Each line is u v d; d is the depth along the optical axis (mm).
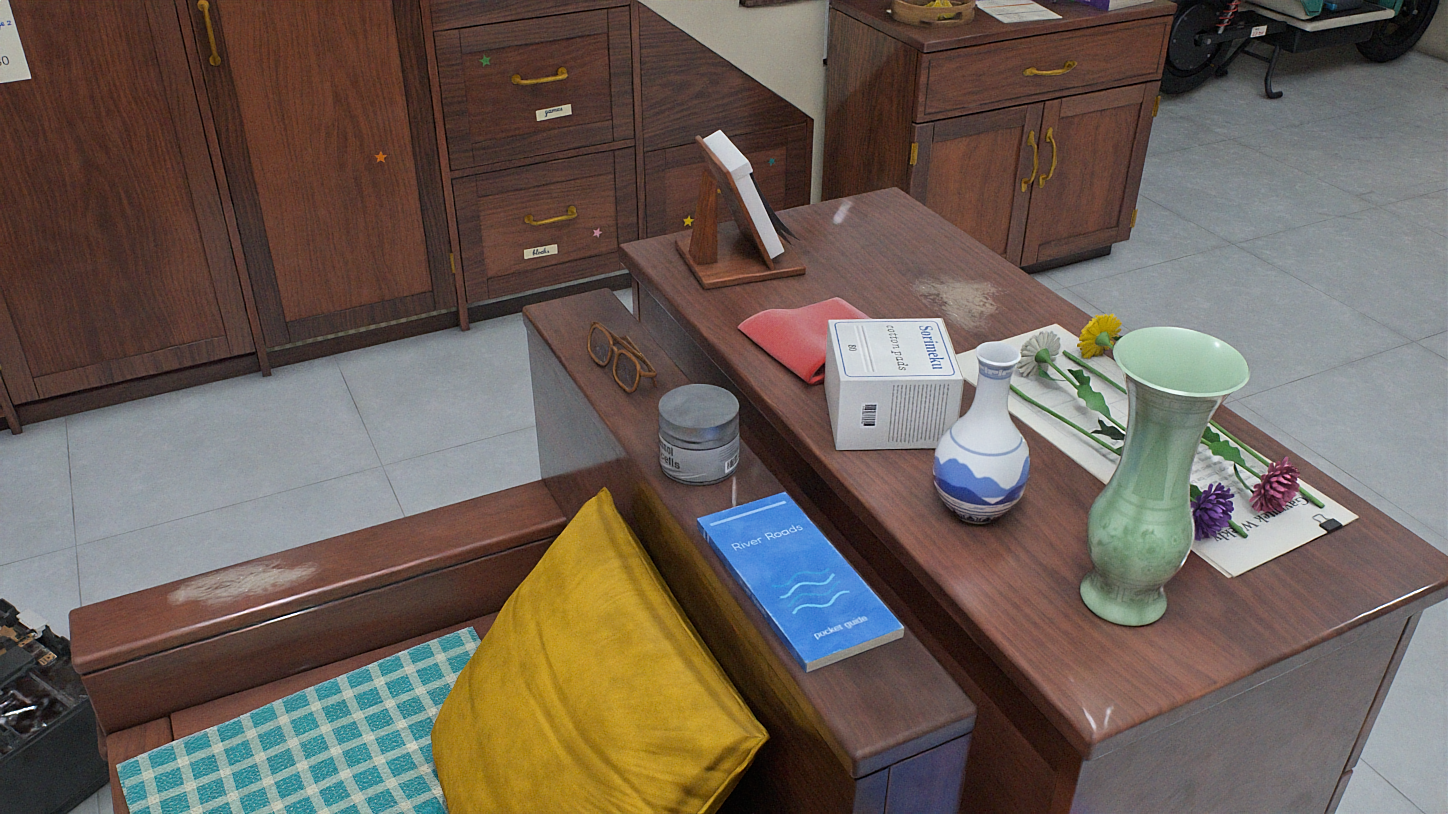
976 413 1095
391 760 1420
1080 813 1012
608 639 1167
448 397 2792
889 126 2905
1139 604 1024
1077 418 1288
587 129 2912
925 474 1209
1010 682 1040
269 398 2790
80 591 2248
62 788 1813
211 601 1481
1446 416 2723
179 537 2379
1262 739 1099
